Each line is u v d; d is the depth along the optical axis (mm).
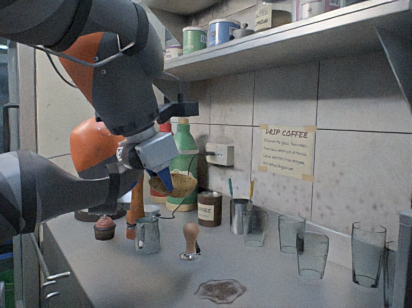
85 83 488
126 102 501
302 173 889
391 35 555
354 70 757
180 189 595
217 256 815
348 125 773
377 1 477
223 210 1172
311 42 639
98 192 583
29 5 314
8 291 1868
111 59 456
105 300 607
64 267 800
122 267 742
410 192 664
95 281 676
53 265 986
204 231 995
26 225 505
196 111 559
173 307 590
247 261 791
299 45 667
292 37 610
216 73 1100
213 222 1033
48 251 1061
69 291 797
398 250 386
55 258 952
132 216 908
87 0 357
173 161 1184
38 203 505
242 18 1076
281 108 947
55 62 1188
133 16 432
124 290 643
